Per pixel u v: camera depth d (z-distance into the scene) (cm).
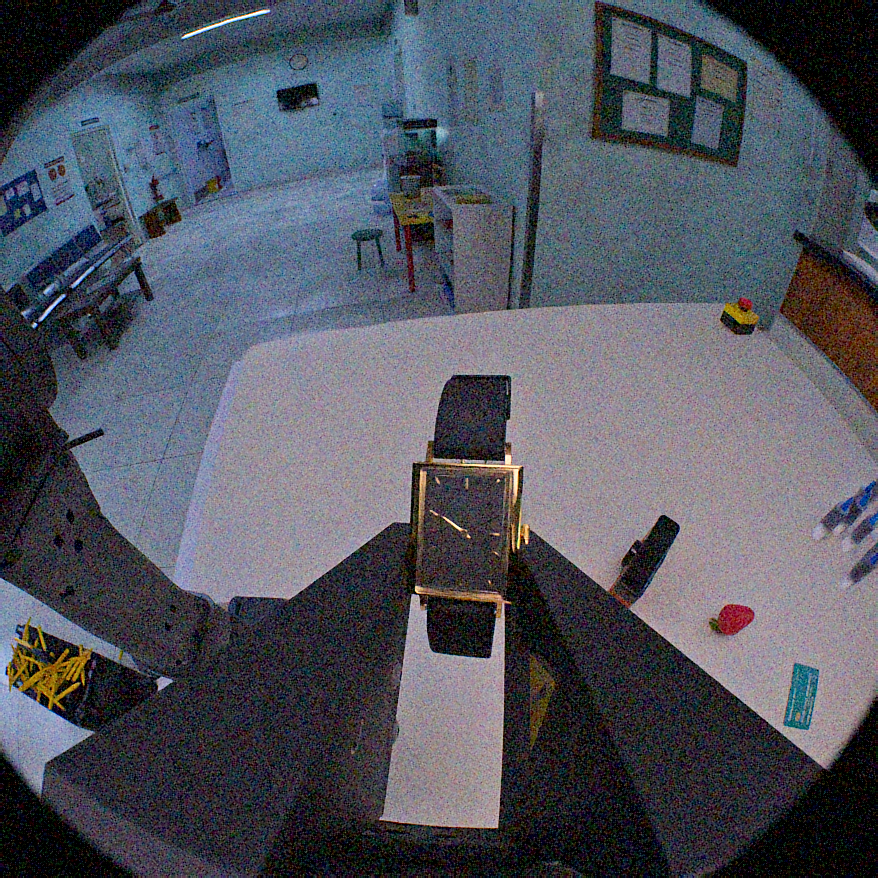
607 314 83.1
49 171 253.4
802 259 72.4
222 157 822.4
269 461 58.6
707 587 40.0
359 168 663.2
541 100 121.0
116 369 235.0
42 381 10.7
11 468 9.8
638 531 46.6
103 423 194.9
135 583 16.7
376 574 6.7
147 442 180.6
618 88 114.5
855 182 144.0
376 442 60.0
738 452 53.8
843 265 55.8
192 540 49.7
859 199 143.7
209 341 243.9
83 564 13.1
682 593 40.1
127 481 163.1
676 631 37.1
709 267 186.2
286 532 50.0
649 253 178.2
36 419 10.4
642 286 193.1
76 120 269.3
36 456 10.9
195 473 164.5
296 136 594.7
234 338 242.4
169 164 551.6
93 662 75.6
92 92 276.9
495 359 72.5
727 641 35.0
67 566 12.1
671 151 136.5
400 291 267.7
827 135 106.2
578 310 84.4
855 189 148.3
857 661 26.5
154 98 447.4
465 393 9.3
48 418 11.0
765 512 45.7
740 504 47.3
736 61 90.9
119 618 15.0
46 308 247.4
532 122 129.7
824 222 204.6
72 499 12.4
